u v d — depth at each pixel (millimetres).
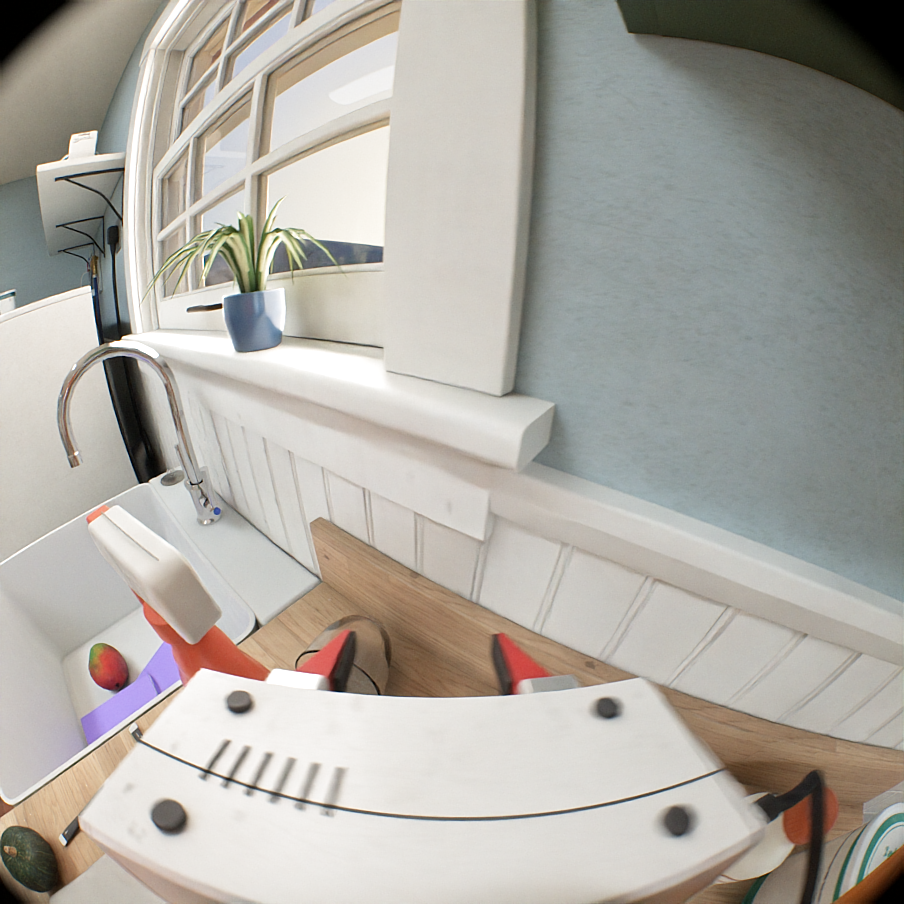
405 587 333
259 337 307
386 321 223
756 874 58
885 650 94
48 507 594
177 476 685
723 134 84
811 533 134
